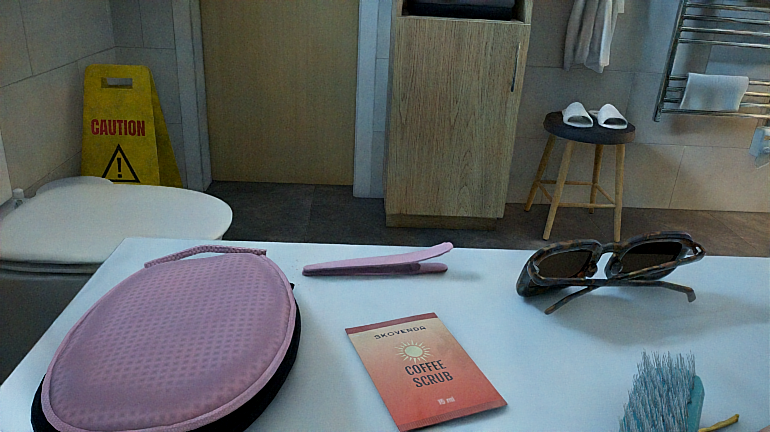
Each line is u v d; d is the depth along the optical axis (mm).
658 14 2317
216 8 2370
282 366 309
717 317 394
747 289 432
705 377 334
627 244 399
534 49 2358
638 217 2561
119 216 1185
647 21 2327
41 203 1224
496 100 2076
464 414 292
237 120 2565
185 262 369
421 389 305
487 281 423
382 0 2261
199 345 281
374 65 2361
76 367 276
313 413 292
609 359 345
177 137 2456
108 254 1052
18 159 1659
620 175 2218
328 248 458
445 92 2058
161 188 1345
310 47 2447
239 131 2585
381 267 428
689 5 2211
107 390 257
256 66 2472
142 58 2318
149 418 243
